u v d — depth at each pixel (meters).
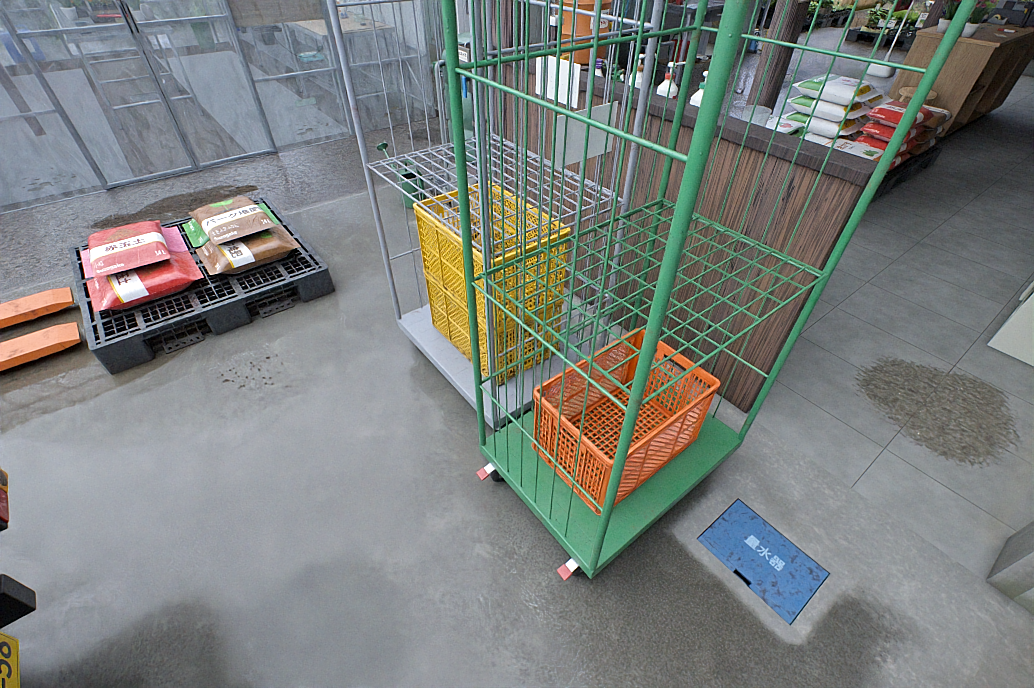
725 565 1.652
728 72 0.533
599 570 1.470
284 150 4.272
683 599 1.566
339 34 1.499
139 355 2.285
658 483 1.656
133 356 2.271
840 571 1.641
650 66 1.340
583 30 4.844
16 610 1.204
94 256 2.323
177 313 2.345
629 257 2.304
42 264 2.916
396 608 1.533
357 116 1.664
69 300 2.547
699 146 0.587
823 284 1.314
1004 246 3.252
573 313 2.649
